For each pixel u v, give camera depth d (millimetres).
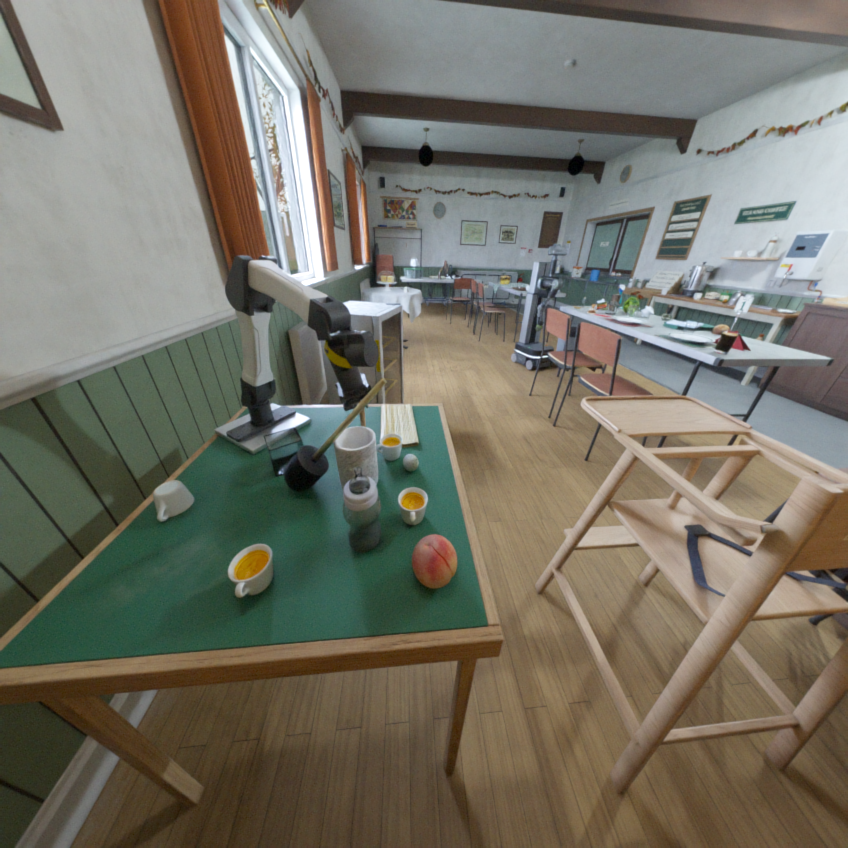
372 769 767
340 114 3796
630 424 822
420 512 571
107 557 513
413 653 414
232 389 1324
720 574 670
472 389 2975
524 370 3522
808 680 959
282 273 624
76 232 706
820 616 1087
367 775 758
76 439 695
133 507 837
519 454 2015
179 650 397
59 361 667
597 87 3550
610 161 6054
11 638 405
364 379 700
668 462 1983
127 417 822
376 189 7029
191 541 545
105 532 758
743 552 719
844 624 1101
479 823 699
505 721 854
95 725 482
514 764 782
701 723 862
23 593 594
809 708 707
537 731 837
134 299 855
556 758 793
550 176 7217
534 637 1045
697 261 4293
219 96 1129
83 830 675
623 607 1144
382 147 5761
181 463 1017
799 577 660
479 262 7967
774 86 3380
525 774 767
